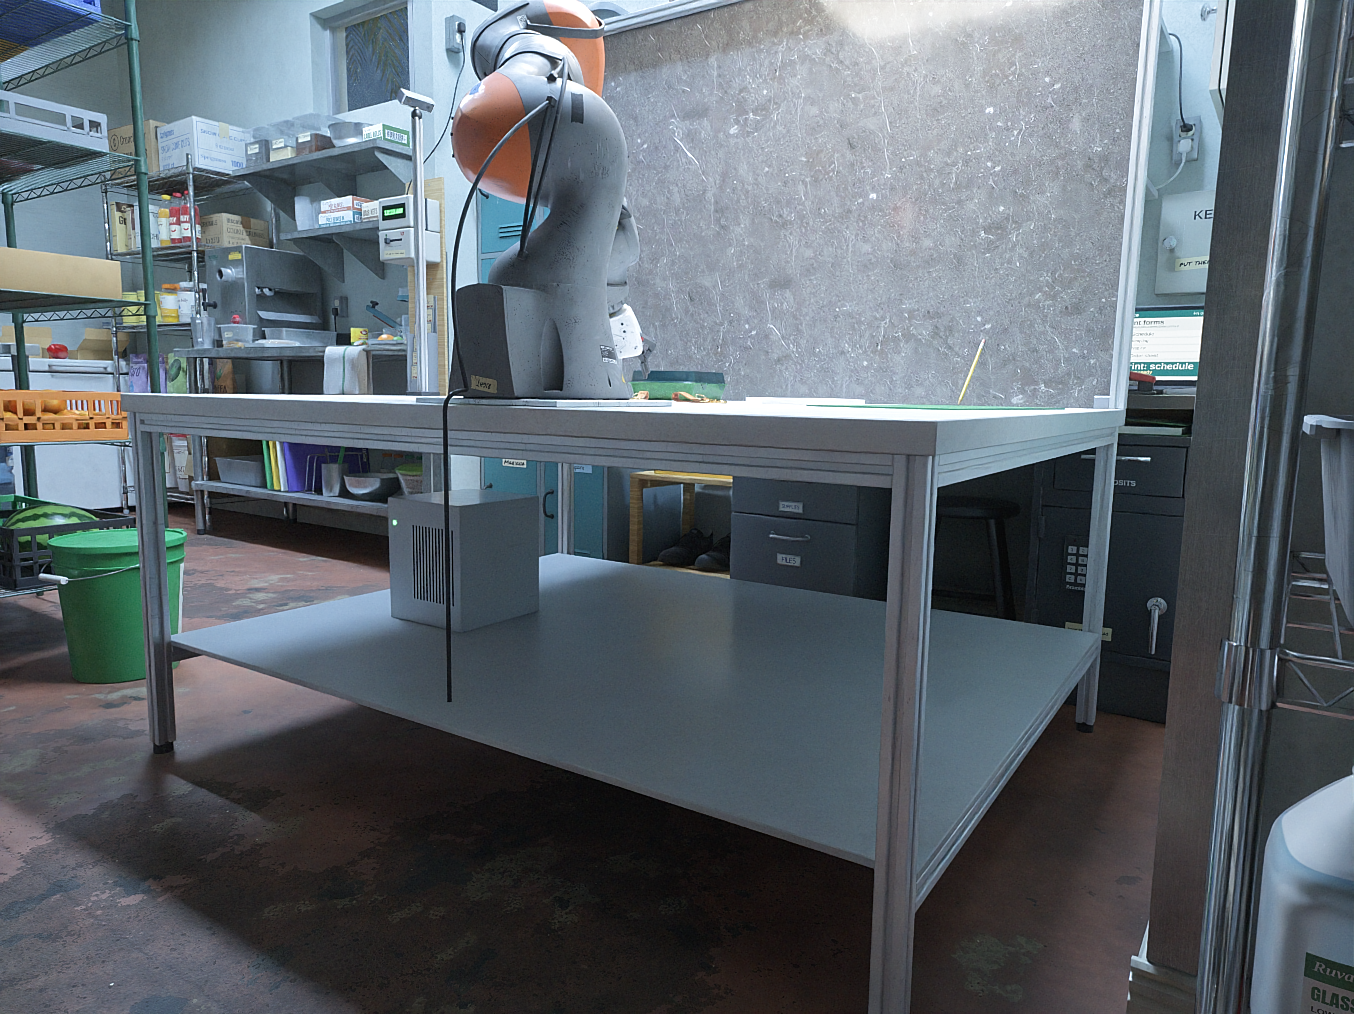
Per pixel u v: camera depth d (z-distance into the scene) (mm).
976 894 1351
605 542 3089
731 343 2458
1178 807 964
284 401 1443
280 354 3813
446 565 1188
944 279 2125
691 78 2446
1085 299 1963
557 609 2101
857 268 2240
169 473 4996
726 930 1249
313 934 1227
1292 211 491
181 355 4268
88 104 5424
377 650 1753
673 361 2569
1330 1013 737
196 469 4373
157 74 5290
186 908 1285
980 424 994
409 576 1959
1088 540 2093
